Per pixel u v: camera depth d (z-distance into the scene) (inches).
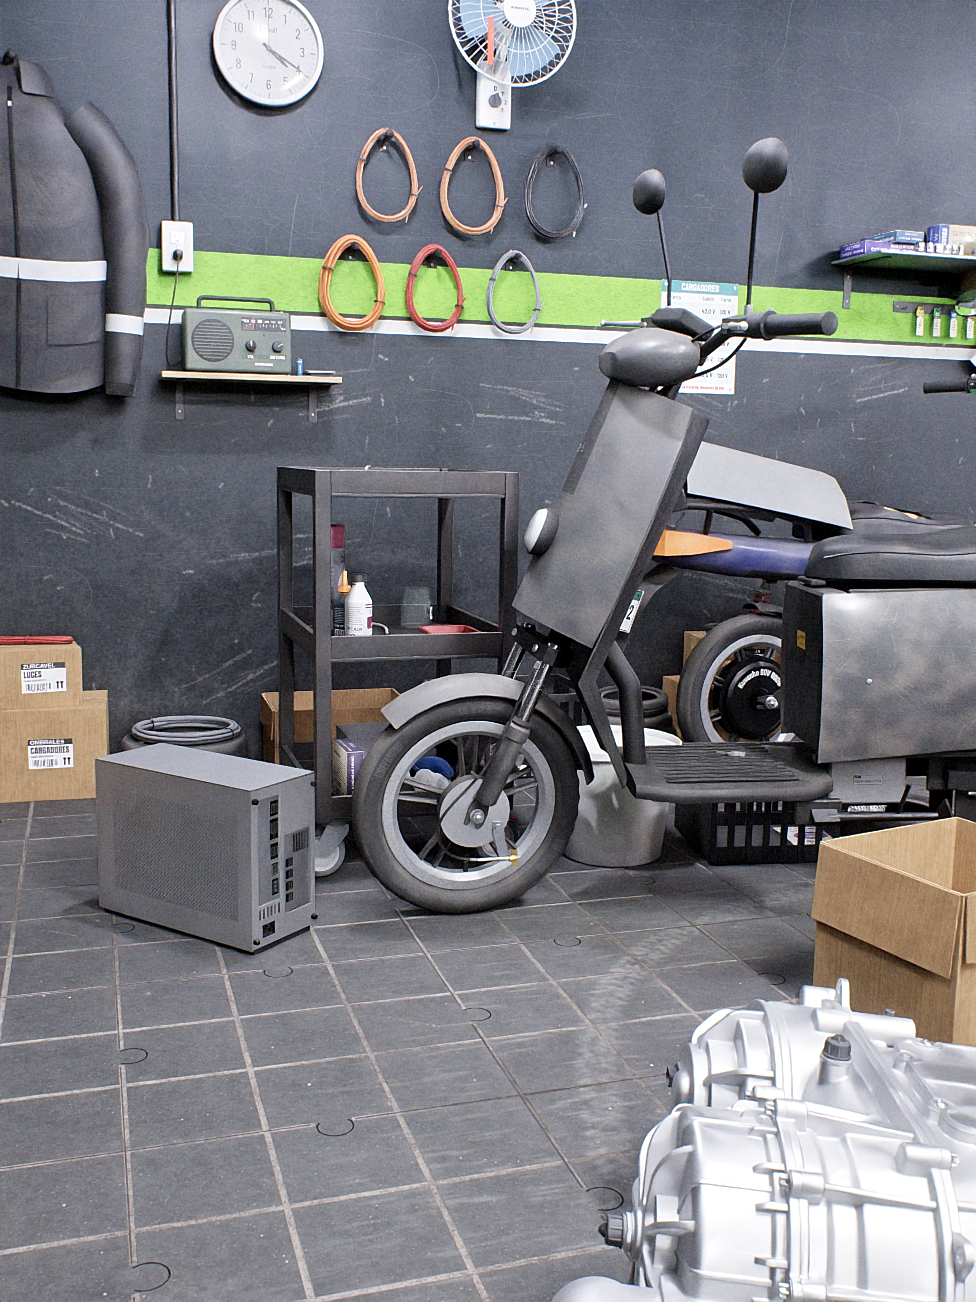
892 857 79.45
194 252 126.14
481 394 137.06
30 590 126.21
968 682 85.62
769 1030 52.11
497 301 136.07
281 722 113.40
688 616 148.45
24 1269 51.38
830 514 118.53
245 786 82.75
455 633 97.87
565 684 140.44
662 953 85.29
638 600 115.95
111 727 130.54
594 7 134.54
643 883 99.25
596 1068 69.09
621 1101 65.59
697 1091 51.86
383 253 131.73
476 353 136.23
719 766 90.18
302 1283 50.80
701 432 85.39
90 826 111.79
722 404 145.75
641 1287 39.89
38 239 116.93
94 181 118.32
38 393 123.75
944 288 152.25
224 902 84.23
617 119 137.09
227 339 123.02
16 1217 54.84
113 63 121.44
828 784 86.41
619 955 84.83
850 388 150.41
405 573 137.47
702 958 84.55
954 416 155.28
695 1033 55.74
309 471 95.28
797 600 91.06
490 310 134.30
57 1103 64.44
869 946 73.34
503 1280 51.20
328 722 95.66
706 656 121.94
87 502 126.60
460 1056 70.20
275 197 127.69
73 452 125.51
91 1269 51.45
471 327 135.64
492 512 139.40
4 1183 57.36
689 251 141.81
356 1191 57.20
